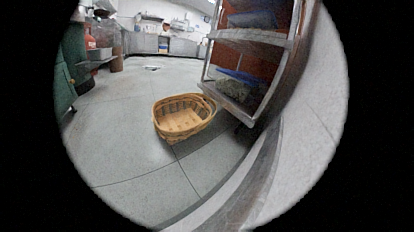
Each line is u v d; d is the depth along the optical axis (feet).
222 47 3.760
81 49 0.958
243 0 1.115
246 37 0.904
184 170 0.813
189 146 1.161
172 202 0.437
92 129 0.733
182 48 10.778
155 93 2.299
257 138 1.116
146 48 7.924
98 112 1.059
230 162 0.987
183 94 1.773
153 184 0.558
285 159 0.196
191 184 0.666
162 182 0.612
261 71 2.613
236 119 1.959
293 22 0.460
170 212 0.335
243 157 0.914
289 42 0.527
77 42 0.763
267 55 1.342
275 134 0.430
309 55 0.443
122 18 5.680
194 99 1.881
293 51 1.872
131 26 6.827
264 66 2.493
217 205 0.252
